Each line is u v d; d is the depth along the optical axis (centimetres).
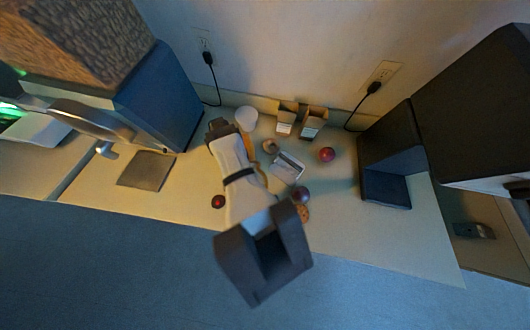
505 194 32.3
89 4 28.1
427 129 37.9
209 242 125.9
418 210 57.2
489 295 123.7
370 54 43.3
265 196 14.8
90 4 28.2
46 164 54.7
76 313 106.3
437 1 33.0
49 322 104.4
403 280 123.5
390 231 53.5
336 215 54.6
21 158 55.2
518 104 25.3
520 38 27.5
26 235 123.0
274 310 110.9
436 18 35.2
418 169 52.2
